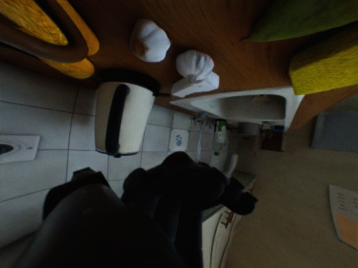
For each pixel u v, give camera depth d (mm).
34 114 273
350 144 698
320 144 759
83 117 354
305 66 107
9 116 257
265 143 847
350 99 763
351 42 94
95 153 394
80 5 105
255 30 90
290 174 903
